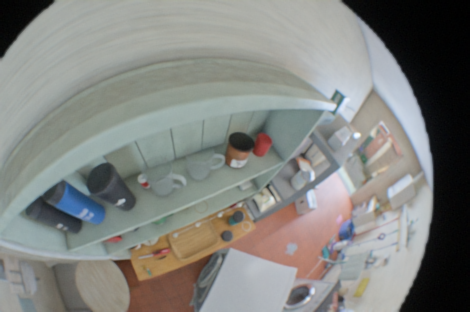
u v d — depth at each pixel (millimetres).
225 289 731
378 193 1111
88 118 98
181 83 124
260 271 781
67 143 83
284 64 262
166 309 1249
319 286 828
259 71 181
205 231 931
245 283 746
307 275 1396
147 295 1321
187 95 109
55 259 757
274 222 1811
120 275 1130
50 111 135
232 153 423
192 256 833
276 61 250
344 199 2008
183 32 144
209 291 770
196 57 208
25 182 63
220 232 933
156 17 96
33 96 78
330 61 220
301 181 574
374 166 1915
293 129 378
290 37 160
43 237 205
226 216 987
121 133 97
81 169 291
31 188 68
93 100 118
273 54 226
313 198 1653
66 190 207
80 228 331
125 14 66
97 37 82
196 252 857
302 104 157
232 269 794
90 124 93
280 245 1653
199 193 409
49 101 118
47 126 106
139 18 86
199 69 154
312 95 168
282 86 153
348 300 486
